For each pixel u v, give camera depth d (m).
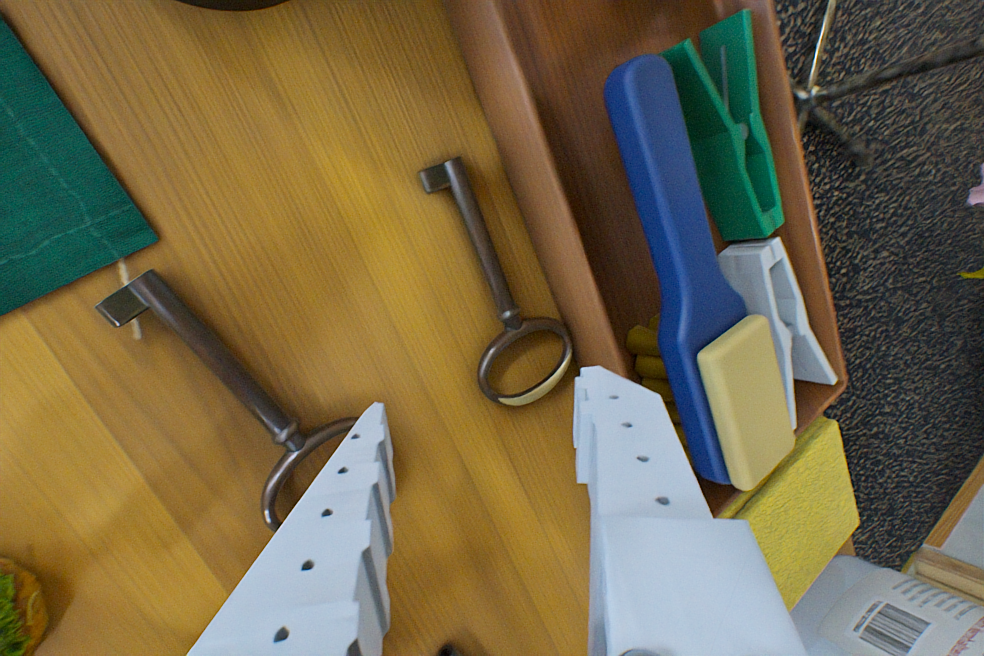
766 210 0.185
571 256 0.146
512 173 0.150
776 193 0.184
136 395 0.113
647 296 0.181
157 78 0.111
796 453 0.212
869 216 1.791
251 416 0.125
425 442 0.148
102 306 0.105
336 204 0.131
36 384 0.105
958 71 2.040
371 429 0.100
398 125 0.137
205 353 0.113
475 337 0.153
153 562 0.117
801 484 0.210
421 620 0.152
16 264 0.101
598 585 0.064
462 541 0.157
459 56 0.144
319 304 0.131
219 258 0.119
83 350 0.108
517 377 0.162
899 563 2.111
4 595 0.098
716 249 0.197
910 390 2.043
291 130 0.124
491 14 0.126
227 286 0.120
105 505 0.112
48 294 0.105
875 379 1.898
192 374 0.118
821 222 1.650
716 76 0.182
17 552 0.105
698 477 0.199
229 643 0.061
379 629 0.080
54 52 0.102
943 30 1.954
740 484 0.164
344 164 0.131
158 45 0.110
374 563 0.076
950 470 2.291
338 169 0.130
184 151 0.114
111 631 0.114
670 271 0.155
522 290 0.160
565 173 0.160
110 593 0.114
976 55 1.159
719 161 0.177
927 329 2.076
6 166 0.099
